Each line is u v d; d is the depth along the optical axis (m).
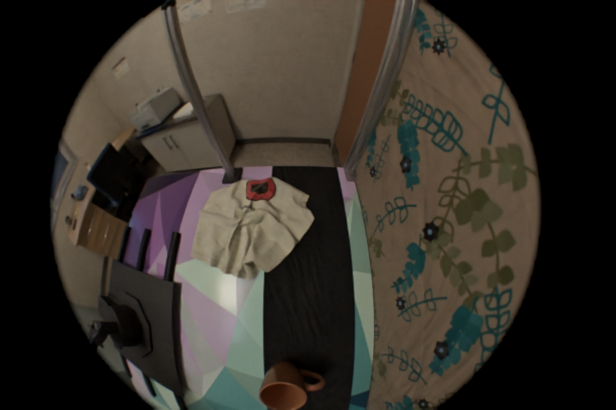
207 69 0.799
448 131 0.107
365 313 0.270
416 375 0.082
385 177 0.271
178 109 0.935
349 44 0.659
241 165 1.506
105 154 0.540
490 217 0.063
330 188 0.424
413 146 0.179
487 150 0.059
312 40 0.665
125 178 0.836
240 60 0.791
